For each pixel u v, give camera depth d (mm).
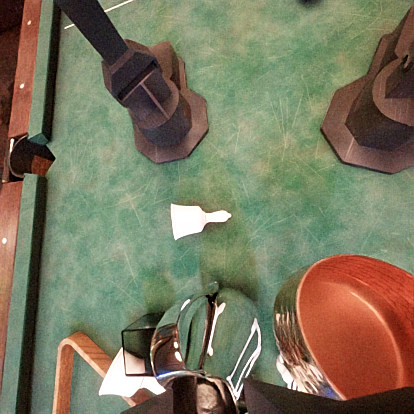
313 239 344
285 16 419
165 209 429
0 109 1901
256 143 396
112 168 483
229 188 397
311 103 379
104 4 579
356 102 326
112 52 258
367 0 379
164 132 386
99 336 426
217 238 389
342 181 345
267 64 414
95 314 437
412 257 304
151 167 454
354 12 382
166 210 428
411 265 303
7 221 496
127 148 480
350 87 355
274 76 406
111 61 266
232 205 391
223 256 381
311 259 340
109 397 400
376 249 318
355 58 369
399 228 314
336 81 372
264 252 362
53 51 582
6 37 2055
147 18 525
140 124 377
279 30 418
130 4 550
